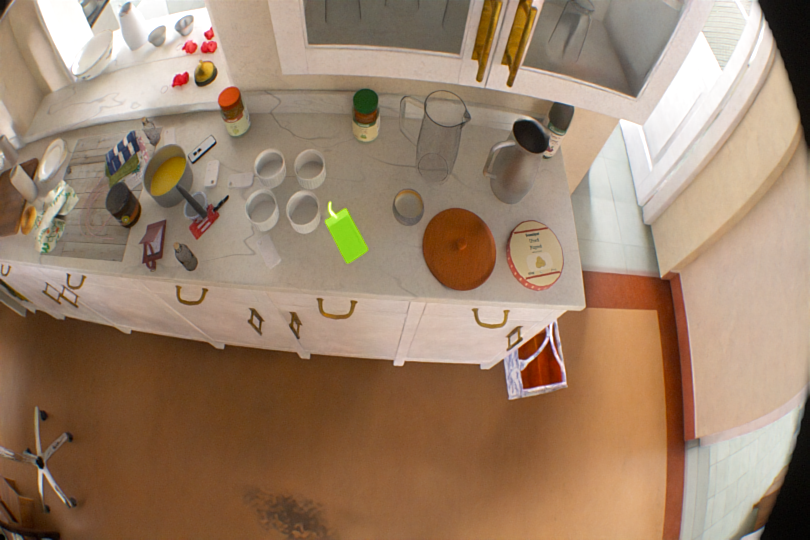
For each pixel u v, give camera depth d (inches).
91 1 55.07
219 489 60.14
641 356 70.53
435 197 39.78
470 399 67.47
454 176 40.76
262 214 38.23
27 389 61.32
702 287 64.18
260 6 31.25
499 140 42.77
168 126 42.45
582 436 65.12
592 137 43.07
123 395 64.25
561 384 61.82
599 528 58.67
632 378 68.92
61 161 39.83
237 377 67.22
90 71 41.06
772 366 37.32
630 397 67.56
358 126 39.33
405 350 58.42
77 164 40.57
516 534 59.12
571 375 69.17
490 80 23.78
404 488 61.99
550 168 41.85
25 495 51.25
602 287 75.62
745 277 49.05
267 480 61.38
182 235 37.46
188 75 42.19
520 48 19.35
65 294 48.93
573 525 59.24
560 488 61.84
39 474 50.53
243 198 39.08
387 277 36.67
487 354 59.57
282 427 64.69
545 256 36.87
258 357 68.66
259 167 39.58
